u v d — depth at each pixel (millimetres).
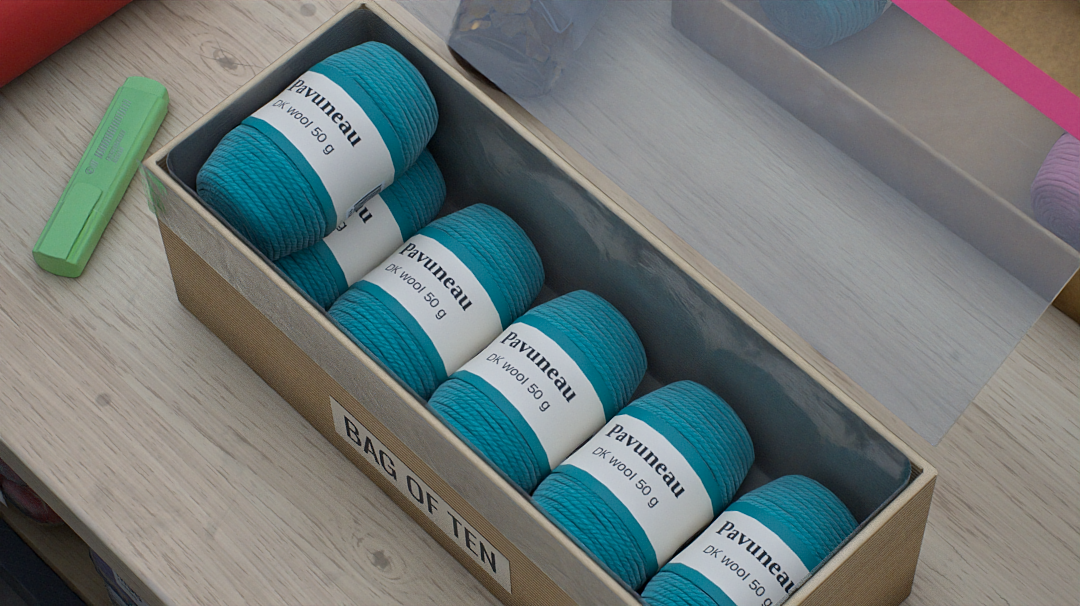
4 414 1293
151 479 1273
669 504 1192
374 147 1226
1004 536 1248
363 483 1270
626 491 1187
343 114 1220
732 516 1188
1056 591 1233
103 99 1390
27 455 1282
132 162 1354
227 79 1395
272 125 1217
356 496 1266
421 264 1251
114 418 1291
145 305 1324
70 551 2015
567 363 1222
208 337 1314
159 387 1299
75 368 1306
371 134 1224
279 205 1207
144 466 1277
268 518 1261
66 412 1293
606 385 1231
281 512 1263
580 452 1212
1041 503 1257
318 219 1220
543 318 1238
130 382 1301
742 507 1189
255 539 1255
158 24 1414
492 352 1233
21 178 1365
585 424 1230
